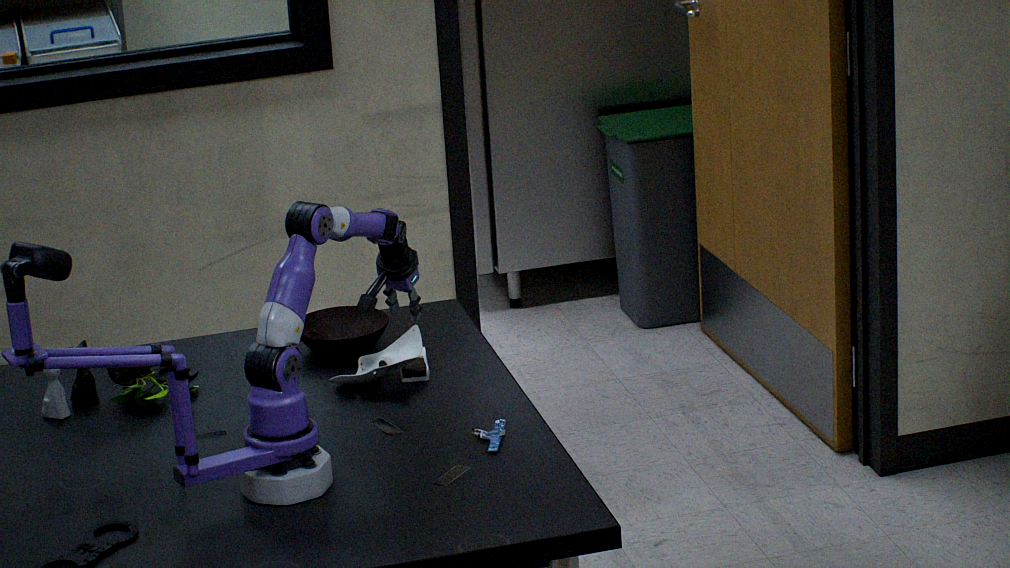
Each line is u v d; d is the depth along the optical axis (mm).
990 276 5575
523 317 6922
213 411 3958
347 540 3434
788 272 5945
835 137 5525
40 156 4888
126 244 4998
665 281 6715
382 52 5012
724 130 6251
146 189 4972
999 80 5416
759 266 6148
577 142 6846
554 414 6188
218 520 3529
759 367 6262
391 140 5080
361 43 4994
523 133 6795
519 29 6692
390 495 3580
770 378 6191
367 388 4016
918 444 5665
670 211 6643
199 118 4953
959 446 5698
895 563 5204
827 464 5755
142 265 5022
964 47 5365
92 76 4852
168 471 3721
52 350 3390
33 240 4941
